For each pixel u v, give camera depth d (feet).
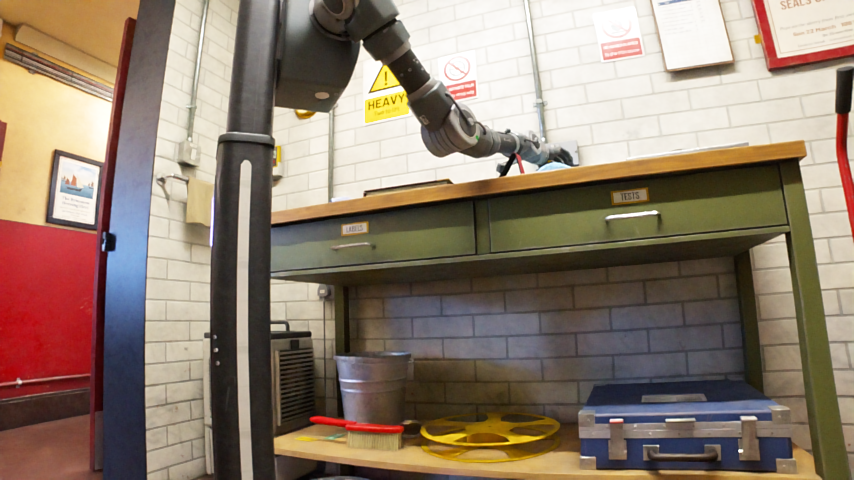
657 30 4.724
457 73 5.682
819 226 3.968
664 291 4.472
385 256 3.817
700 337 4.275
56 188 8.659
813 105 4.109
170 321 5.284
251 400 2.385
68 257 8.818
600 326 4.672
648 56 4.822
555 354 4.807
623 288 4.635
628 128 4.820
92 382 5.492
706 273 4.334
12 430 7.367
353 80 6.287
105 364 5.146
